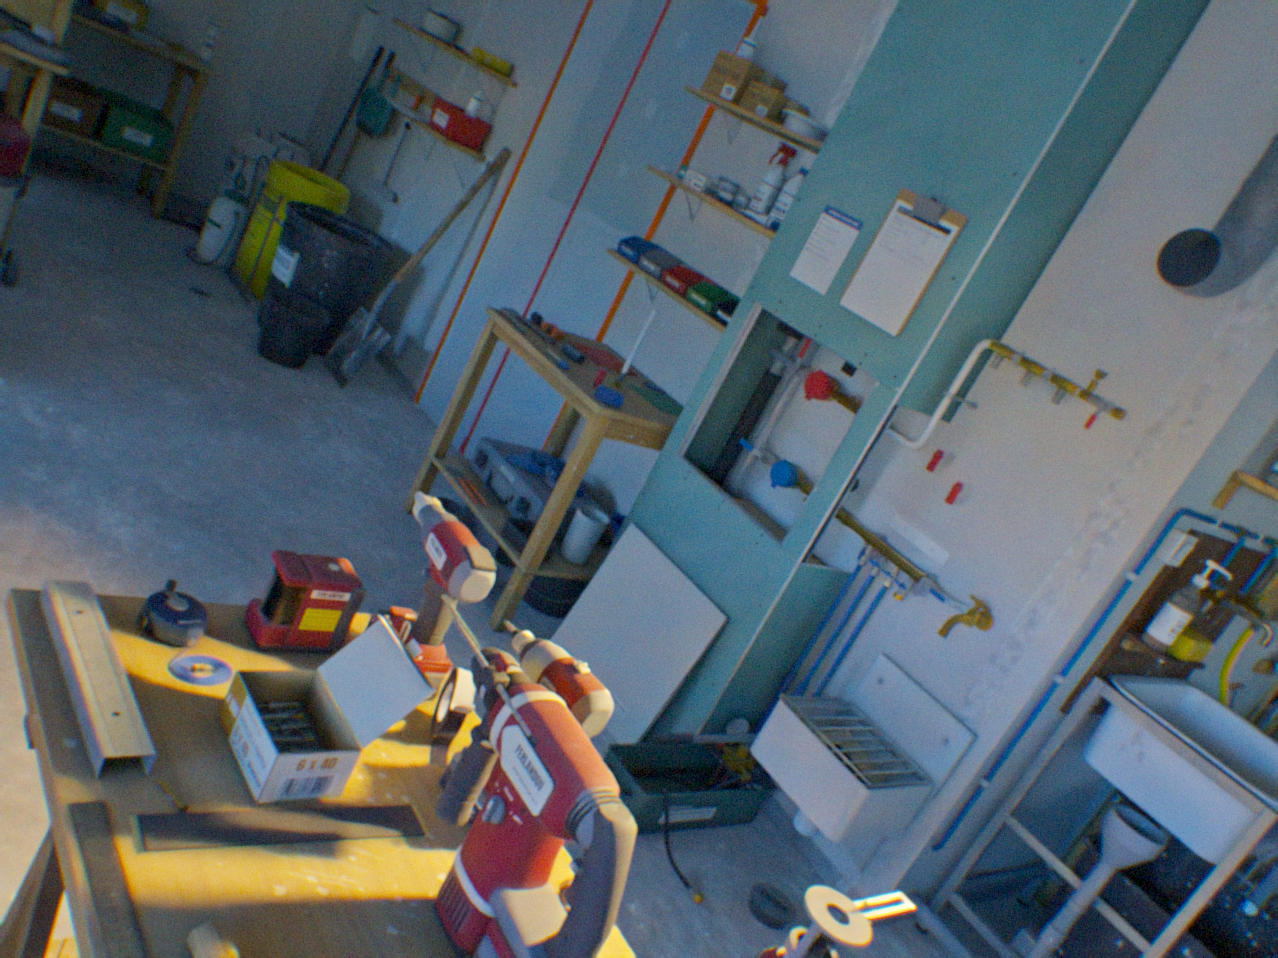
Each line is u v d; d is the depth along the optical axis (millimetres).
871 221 2741
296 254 4572
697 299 3306
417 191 5096
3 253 3880
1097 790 3230
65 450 3038
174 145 5391
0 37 3690
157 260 4930
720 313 3222
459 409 3617
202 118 5817
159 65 5569
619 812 902
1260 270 2301
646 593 3109
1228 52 2414
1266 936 2775
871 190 2755
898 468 2900
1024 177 2439
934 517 2798
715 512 2999
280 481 3501
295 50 5890
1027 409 2649
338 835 1060
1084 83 2373
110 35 5319
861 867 2784
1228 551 2694
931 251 2590
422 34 4815
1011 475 2656
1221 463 2422
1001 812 2771
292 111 6053
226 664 1223
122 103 5487
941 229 2578
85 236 4758
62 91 5010
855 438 2683
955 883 2836
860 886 2809
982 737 2616
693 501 3069
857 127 2819
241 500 3262
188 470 3274
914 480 2858
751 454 3187
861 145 2800
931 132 2644
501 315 3478
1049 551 2557
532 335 3429
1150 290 2468
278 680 1161
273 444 3731
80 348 3691
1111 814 2440
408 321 4984
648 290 3710
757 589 2848
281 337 4392
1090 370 2545
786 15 3453
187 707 1130
